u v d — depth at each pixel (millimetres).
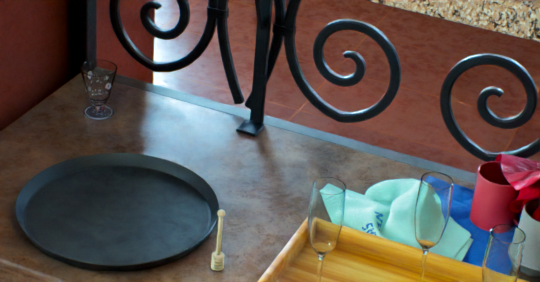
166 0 4323
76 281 1904
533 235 1969
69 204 2078
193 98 2468
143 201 2105
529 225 1969
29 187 2092
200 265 1967
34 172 2163
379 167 2276
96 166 2189
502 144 3631
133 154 2202
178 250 1990
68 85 2451
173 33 2402
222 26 2350
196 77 3838
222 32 2356
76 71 2524
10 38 2302
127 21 2735
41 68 2438
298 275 1952
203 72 3871
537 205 2020
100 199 2099
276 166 2249
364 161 2290
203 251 2000
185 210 2092
